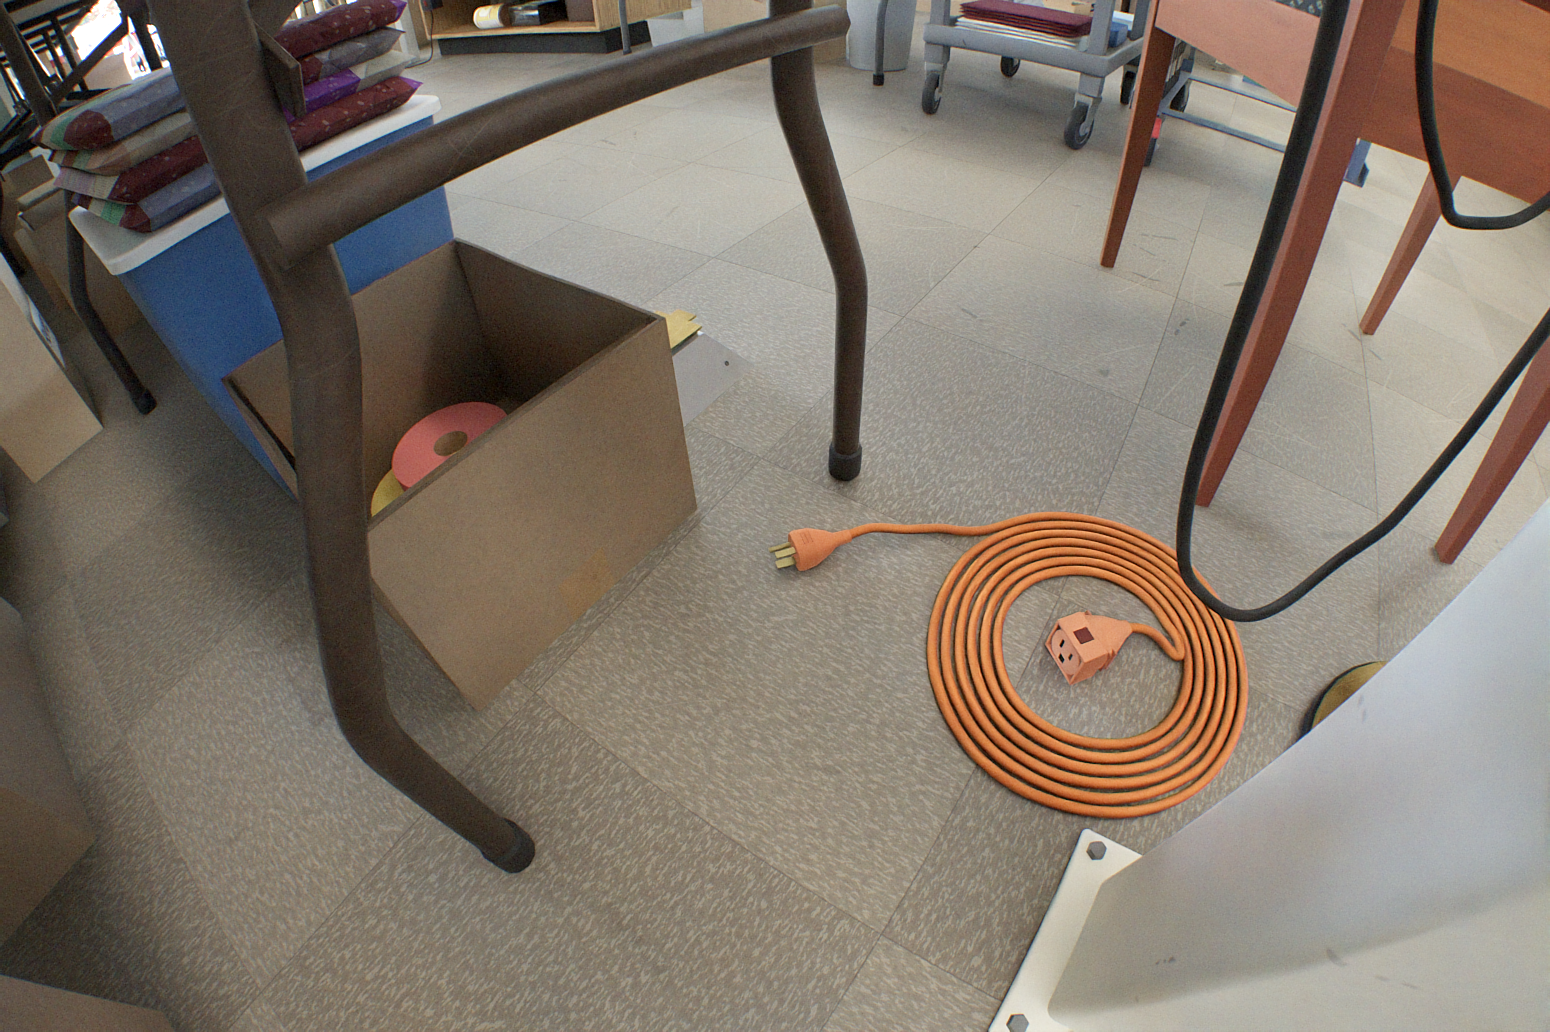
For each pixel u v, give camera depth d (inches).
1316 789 7.29
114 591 21.55
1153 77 28.08
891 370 29.81
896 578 22.22
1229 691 18.57
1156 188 46.90
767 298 34.11
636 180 46.47
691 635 20.85
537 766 17.85
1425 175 62.47
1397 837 5.05
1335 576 21.61
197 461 27.04
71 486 26.18
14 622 19.27
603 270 36.84
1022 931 14.70
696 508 24.38
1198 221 42.91
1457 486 24.75
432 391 25.48
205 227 16.47
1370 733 6.58
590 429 18.15
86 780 15.95
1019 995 13.40
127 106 12.64
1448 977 4.28
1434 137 5.98
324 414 7.50
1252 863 8.01
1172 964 8.60
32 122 26.85
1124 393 28.81
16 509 25.08
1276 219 6.09
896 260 36.89
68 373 28.06
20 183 50.54
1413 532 22.92
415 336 23.59
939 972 14.16
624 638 20.77
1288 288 18.22
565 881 15.69
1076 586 21.81
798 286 34.91
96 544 23.35
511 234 41.16
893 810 17.05
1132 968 10.00
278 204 5.53
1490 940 3.69
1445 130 13.66
